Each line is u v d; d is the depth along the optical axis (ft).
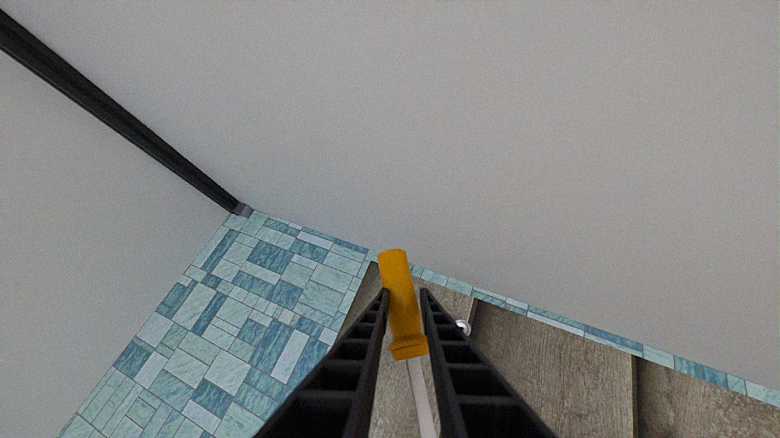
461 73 0.454
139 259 1.529
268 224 1.932
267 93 0.708
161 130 1.275
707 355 1.116
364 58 0.501
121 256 1.441
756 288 0.642
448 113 0.538
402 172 0.791
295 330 1.535
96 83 1.084
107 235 1.357
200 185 1.647
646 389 1.216
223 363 1.493
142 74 0.876
